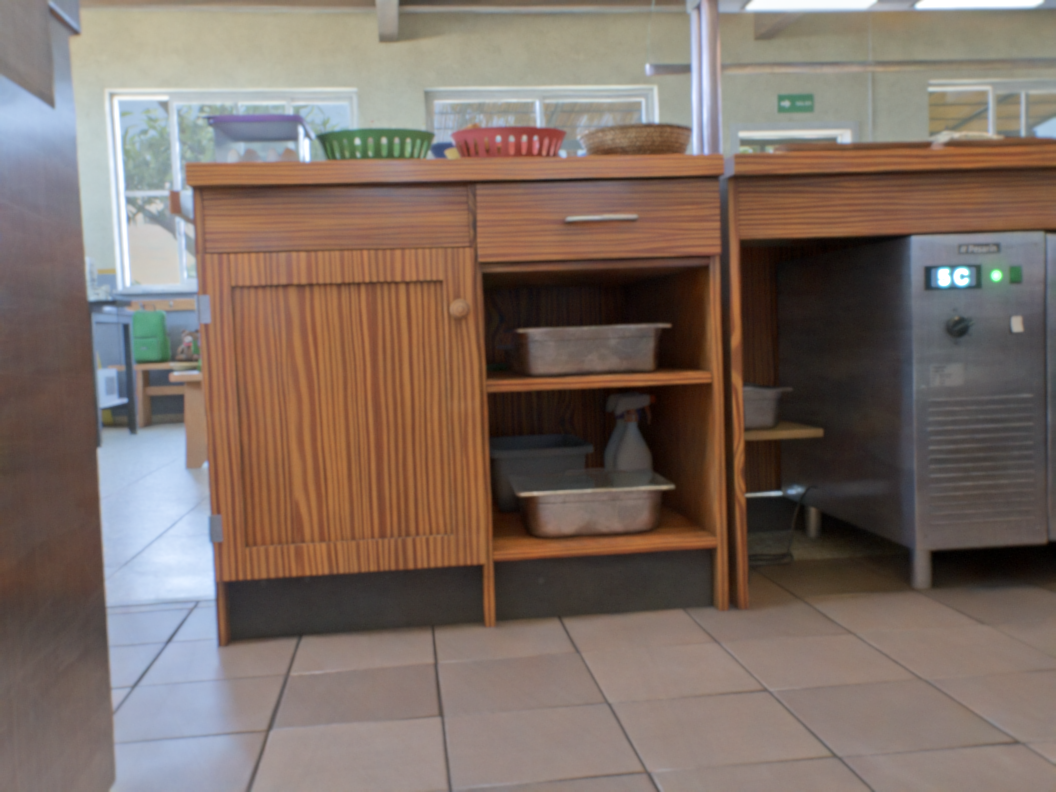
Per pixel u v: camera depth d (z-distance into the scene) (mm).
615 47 7964
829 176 2048
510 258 1962
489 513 2006
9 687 738
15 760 745
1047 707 1516
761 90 8117
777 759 1366
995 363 2101
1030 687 1598
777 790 1274
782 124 8140
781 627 1953
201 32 7603
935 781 1287
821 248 2861
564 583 2074
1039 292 2103
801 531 2839
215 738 1511
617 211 1981
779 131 8140
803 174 2027
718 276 2033
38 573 803
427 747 1446
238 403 1926
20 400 781
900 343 2129
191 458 4811
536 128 1977
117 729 1564
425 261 1944
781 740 1427
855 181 2054
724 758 1374
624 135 2006
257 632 2008
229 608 2000
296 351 1933
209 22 7606
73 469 897
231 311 1907
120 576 2605
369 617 2032
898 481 2165
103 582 970
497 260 1959
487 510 2005
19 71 753
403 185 1951
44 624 812
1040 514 2130
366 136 1938
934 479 2100
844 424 2413
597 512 2108
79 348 929
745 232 2034
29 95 834
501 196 1953
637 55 7988
